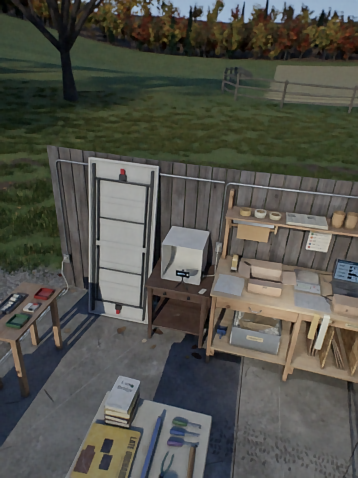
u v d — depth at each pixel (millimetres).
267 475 2918
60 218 4294
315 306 3285
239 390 3556
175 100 19147
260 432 3208
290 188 3490
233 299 3321
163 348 3963
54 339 4013
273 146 11562
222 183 3621
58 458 2949
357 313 3172
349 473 2985
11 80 21848
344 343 3835
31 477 2833
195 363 3807
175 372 3695
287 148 11447
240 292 3406
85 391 3464
